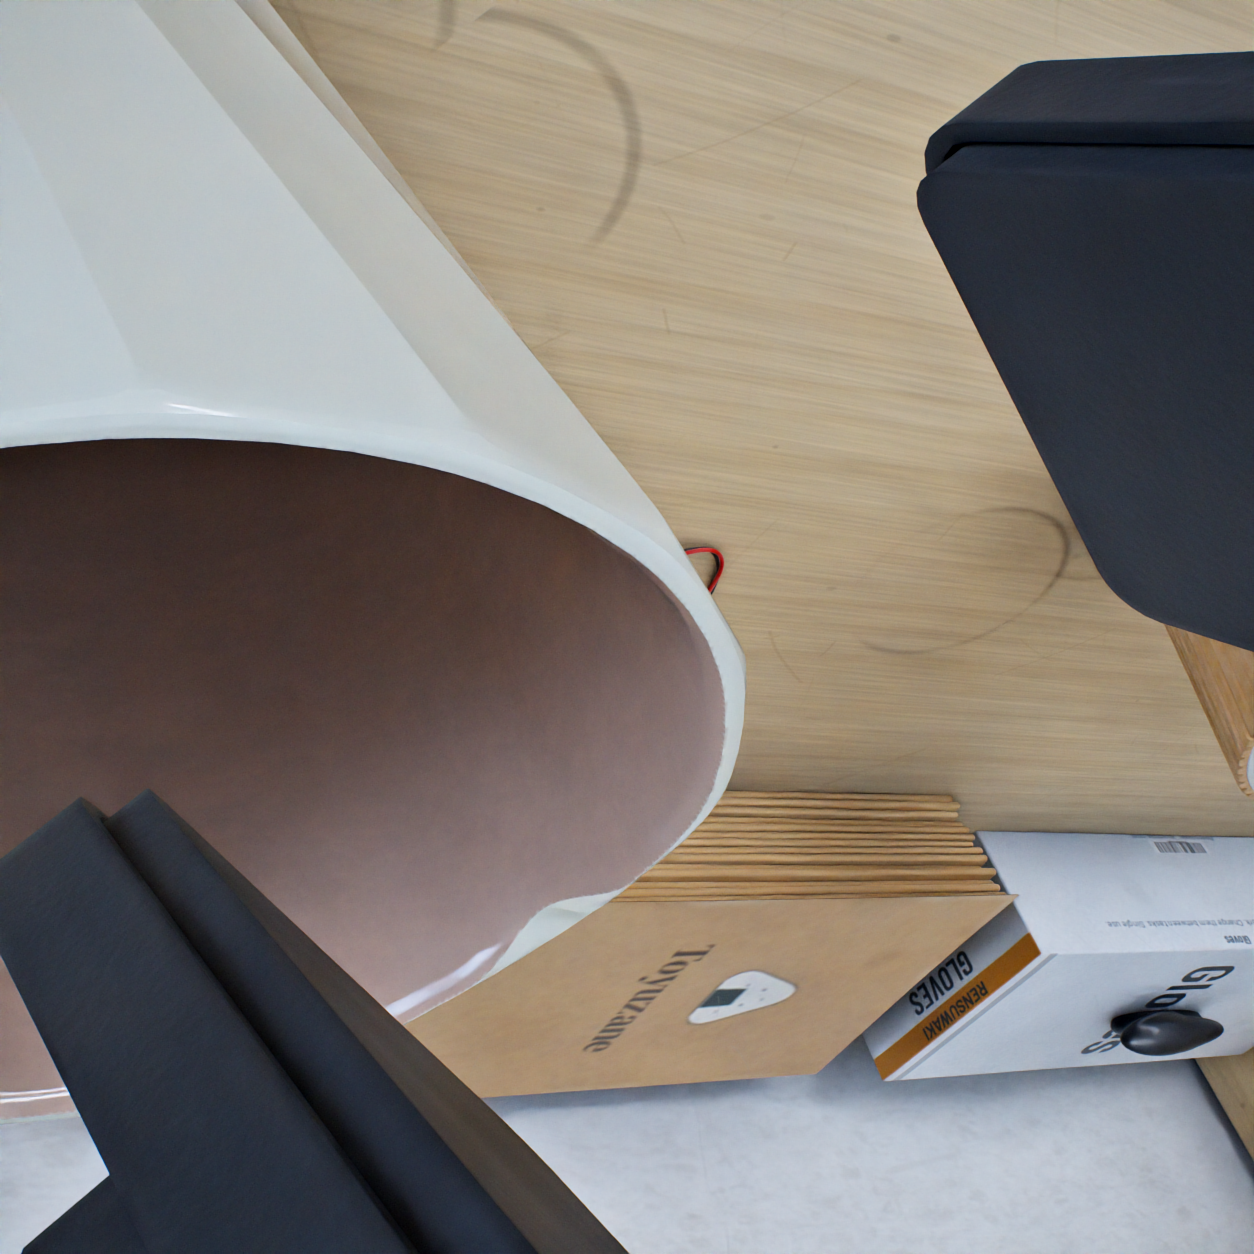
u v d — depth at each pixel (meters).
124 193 0.159
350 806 0.247
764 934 0.575
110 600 0.266
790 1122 0.722
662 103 0.347
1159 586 0.083
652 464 0.438
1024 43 0.360
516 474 0.146
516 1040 0.592
